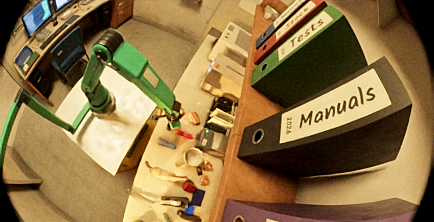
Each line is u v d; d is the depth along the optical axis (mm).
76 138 482
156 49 1936
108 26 1622
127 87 713
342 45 175
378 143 89
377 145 93
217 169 836
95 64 253
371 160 132
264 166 312
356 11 239
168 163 720
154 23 2013
